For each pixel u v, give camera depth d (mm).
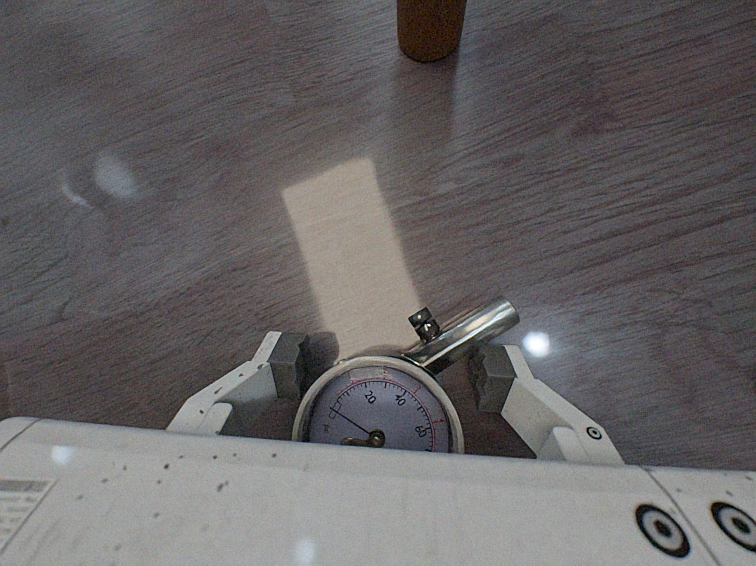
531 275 125
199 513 53
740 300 114
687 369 113
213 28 163
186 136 154
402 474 59
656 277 119
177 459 61
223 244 143
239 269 140
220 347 136
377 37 150
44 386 143
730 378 111
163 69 162
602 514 54
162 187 151
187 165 152
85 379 141
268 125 150
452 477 59
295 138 147
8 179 164
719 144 124
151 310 142
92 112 164
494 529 52
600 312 120
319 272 135
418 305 128
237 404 90
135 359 139
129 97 162
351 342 129
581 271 123
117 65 167
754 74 126
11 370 146
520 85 138
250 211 144
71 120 165
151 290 144
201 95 157
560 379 118
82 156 160
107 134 160
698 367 113
